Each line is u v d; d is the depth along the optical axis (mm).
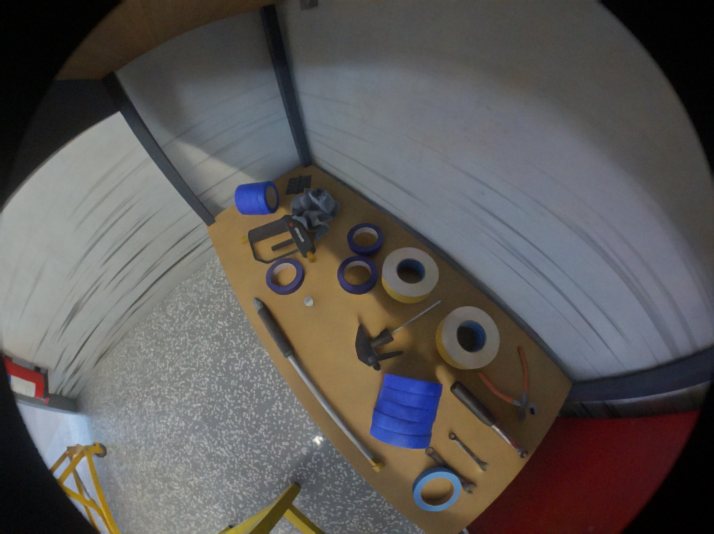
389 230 641
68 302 370
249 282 576
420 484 299
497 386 405
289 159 837
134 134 311
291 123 661
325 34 320
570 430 330
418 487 296
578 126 153
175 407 553
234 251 637
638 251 155
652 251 131
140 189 466
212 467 457
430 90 293
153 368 623
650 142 72
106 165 321
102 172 321
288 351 451
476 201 391
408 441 280
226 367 639
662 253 114
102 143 270
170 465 431
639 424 137
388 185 592
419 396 315
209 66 363
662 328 132
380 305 524
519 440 333
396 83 329
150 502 308
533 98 178
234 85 466
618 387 217
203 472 442
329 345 481
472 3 118
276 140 730
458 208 443
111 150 309
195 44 277
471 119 280
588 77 95
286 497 363
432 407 314
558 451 309
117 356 635
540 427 338
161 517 281
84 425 396
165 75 290
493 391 393
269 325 483
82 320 454
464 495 289
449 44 200
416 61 262
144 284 675
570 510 133
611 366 262
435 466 334
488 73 199
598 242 216
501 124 246
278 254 619
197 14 150
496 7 104
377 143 503
